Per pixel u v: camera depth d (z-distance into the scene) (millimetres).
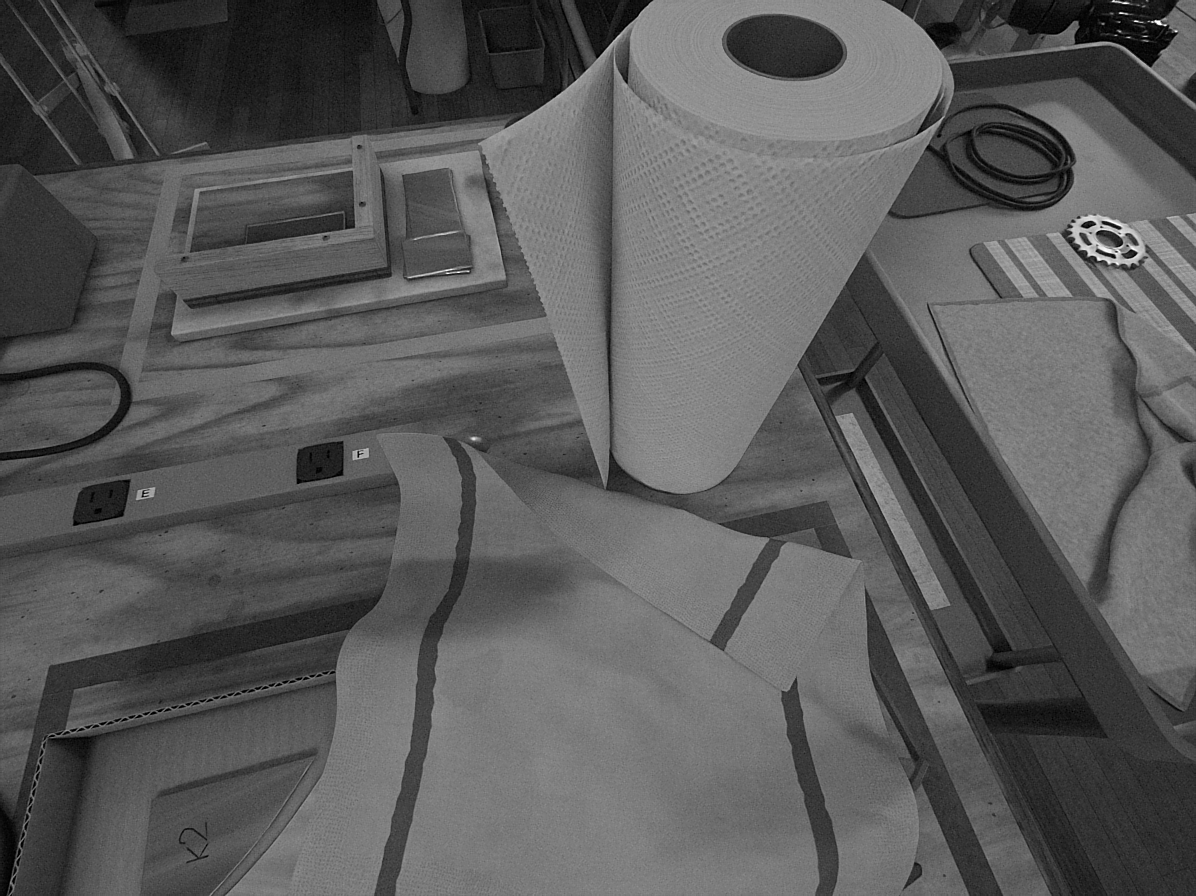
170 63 2051
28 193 449
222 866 283
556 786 280
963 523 1223
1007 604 1140
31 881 268
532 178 188
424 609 340
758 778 301
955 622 957
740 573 364
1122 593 333
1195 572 350
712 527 377
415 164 564
